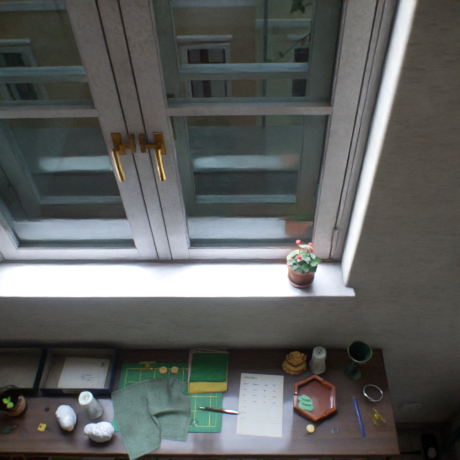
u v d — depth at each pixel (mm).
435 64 942
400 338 1772
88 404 1614
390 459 2400
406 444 2443
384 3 959
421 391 2136
